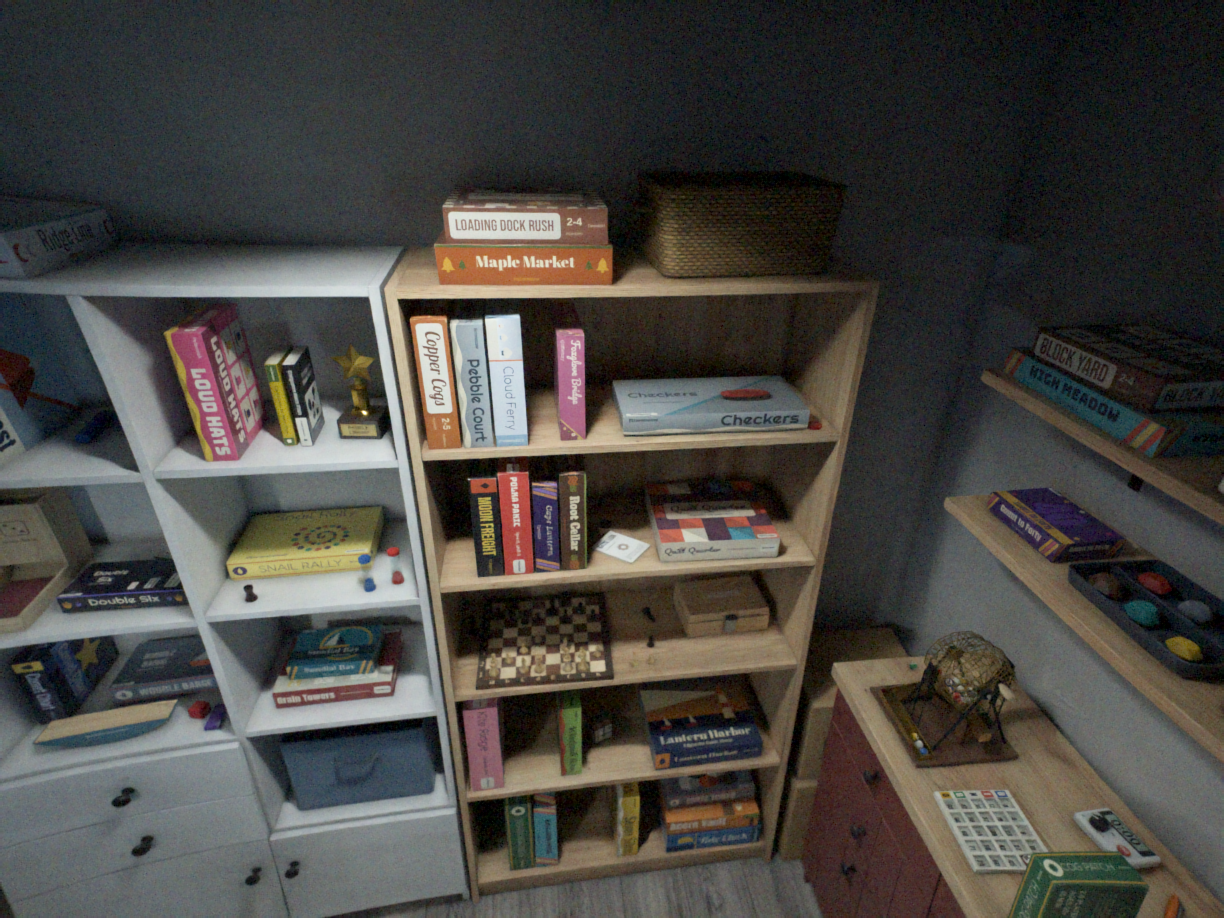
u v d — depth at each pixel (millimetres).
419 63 1368
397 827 1877
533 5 1350
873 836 1649
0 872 1707
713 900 2118
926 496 2075
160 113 1357
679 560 1621
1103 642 1133
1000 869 1307
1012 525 1402
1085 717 1543
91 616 1505
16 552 1565
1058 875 1124
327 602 1535
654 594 2028
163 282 1187
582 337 1326
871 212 1636
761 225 1294
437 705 1715
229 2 1295
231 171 1412
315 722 1689
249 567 1578
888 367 1843
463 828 1928
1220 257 1217
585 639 1853
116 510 1697
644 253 1465
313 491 1746
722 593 1937
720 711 2058
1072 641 1559
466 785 1879
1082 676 1540
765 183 1501
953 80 1526
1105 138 1421
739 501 1760
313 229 1482
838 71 1482
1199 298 1247
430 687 1787
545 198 1305
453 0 1330
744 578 1999
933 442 1983
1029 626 1687
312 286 1199
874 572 2194
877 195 1619
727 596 1927
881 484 2029
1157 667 1090
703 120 1488
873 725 1587
